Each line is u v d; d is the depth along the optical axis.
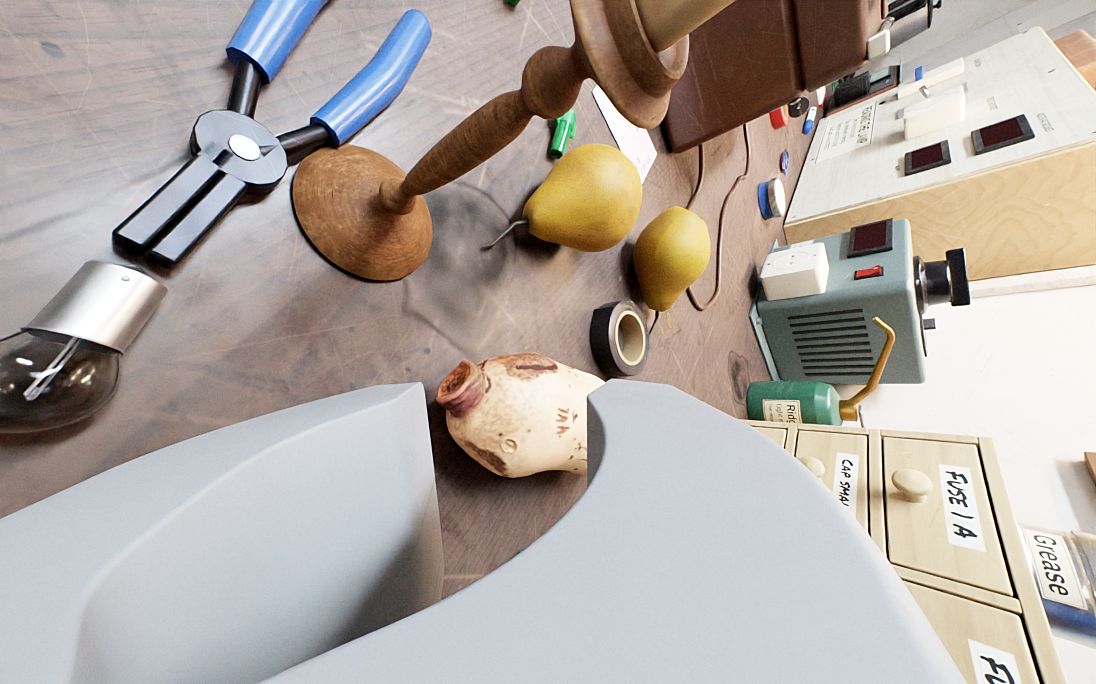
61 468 0.116
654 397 0.076
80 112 0.125
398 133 0.195
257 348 0.147
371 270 0.173
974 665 0.261
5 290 0.113
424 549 0.094
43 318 0.106
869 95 1.114
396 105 0.196
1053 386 0.521
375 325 0.178
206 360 0.137
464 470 0.206
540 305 0.259
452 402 0.160
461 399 0.160
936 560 0.302
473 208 0.224
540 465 0.176
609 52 0.077
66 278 0.120
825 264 0.558
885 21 0.422
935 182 0.635
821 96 1.132
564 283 0.279
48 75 0.122
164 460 0.051
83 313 0.108
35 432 0.114
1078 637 0.305
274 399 0.149
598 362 0.296
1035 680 0.250
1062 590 0.303
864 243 0.571
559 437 0.174
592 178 0.223
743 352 0.549
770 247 0.694
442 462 0.197
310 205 0.157
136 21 0.136
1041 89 0.697
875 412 0.588
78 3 0.128
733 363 0.517
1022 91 0.720
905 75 1.591
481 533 0.211
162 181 0.135
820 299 0.541
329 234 0.160
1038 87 0.706
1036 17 1.400
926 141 0.743
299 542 0.057
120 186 0.128
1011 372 0.553
